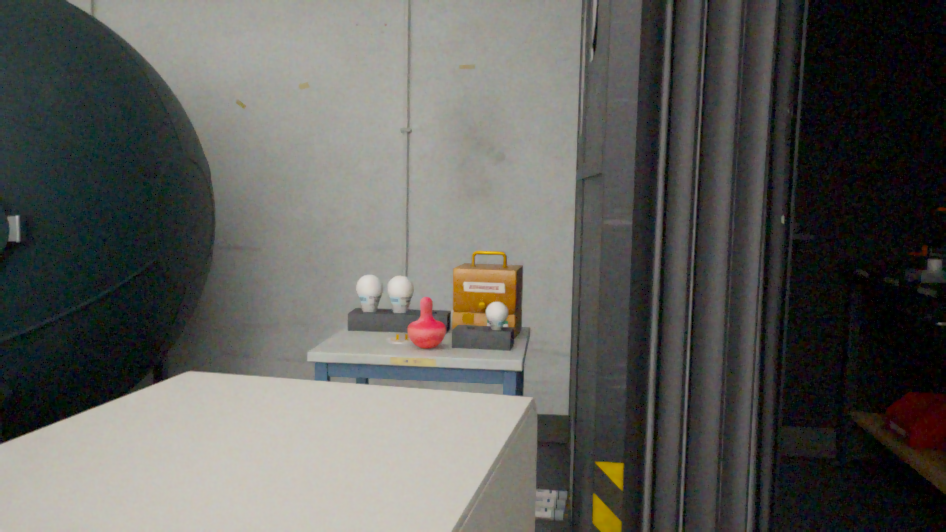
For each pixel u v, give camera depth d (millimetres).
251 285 3500
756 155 1104
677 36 1183
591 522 1085
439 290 3413
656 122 1078
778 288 1162
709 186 1171
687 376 1128
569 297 3356
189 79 3436
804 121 3179
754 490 1242
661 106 1078
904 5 3098
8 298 2039
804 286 3243
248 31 3388
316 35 3359
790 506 2791
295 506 513
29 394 2217
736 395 1175
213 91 3430
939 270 2540
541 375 3403
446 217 3378
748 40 1158
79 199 2118
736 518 1163
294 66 3382
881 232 3191
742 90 1179
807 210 3212
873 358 3243
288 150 3421
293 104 3399
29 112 2065
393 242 3413
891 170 3163
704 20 1058
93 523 485
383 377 1536
